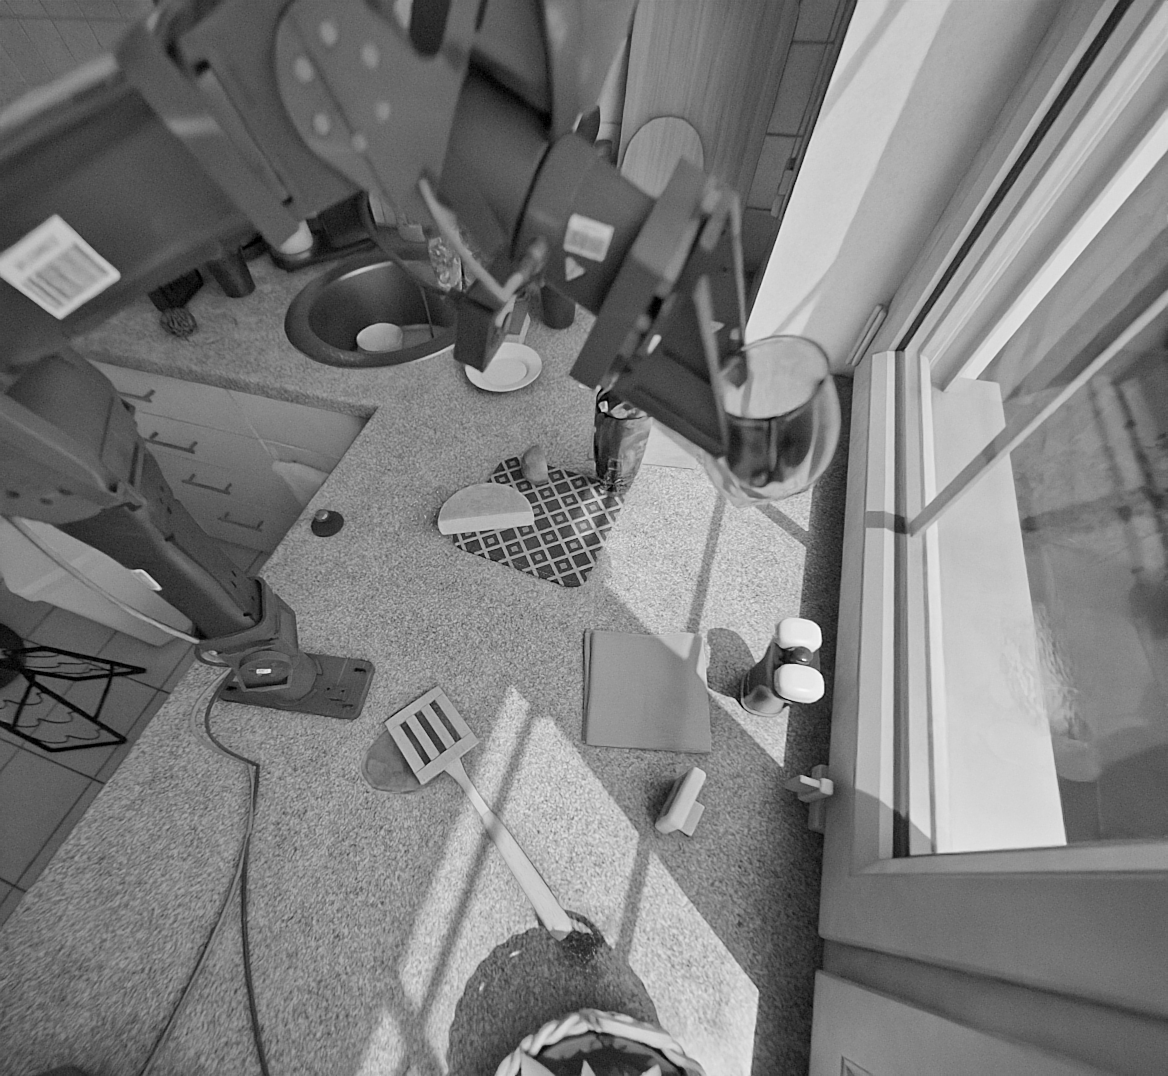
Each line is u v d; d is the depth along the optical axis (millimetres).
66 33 1052
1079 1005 232
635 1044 347
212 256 219
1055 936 233
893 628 497
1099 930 215
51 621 1706
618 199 224
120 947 481
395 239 1138
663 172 863
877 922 360
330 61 170
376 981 458
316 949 472
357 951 470
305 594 672
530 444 791
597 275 238
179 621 1617
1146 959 196
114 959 476
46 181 183
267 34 167
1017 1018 260
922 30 516
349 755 562
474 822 521
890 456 611
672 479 741
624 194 224
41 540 294
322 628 644
